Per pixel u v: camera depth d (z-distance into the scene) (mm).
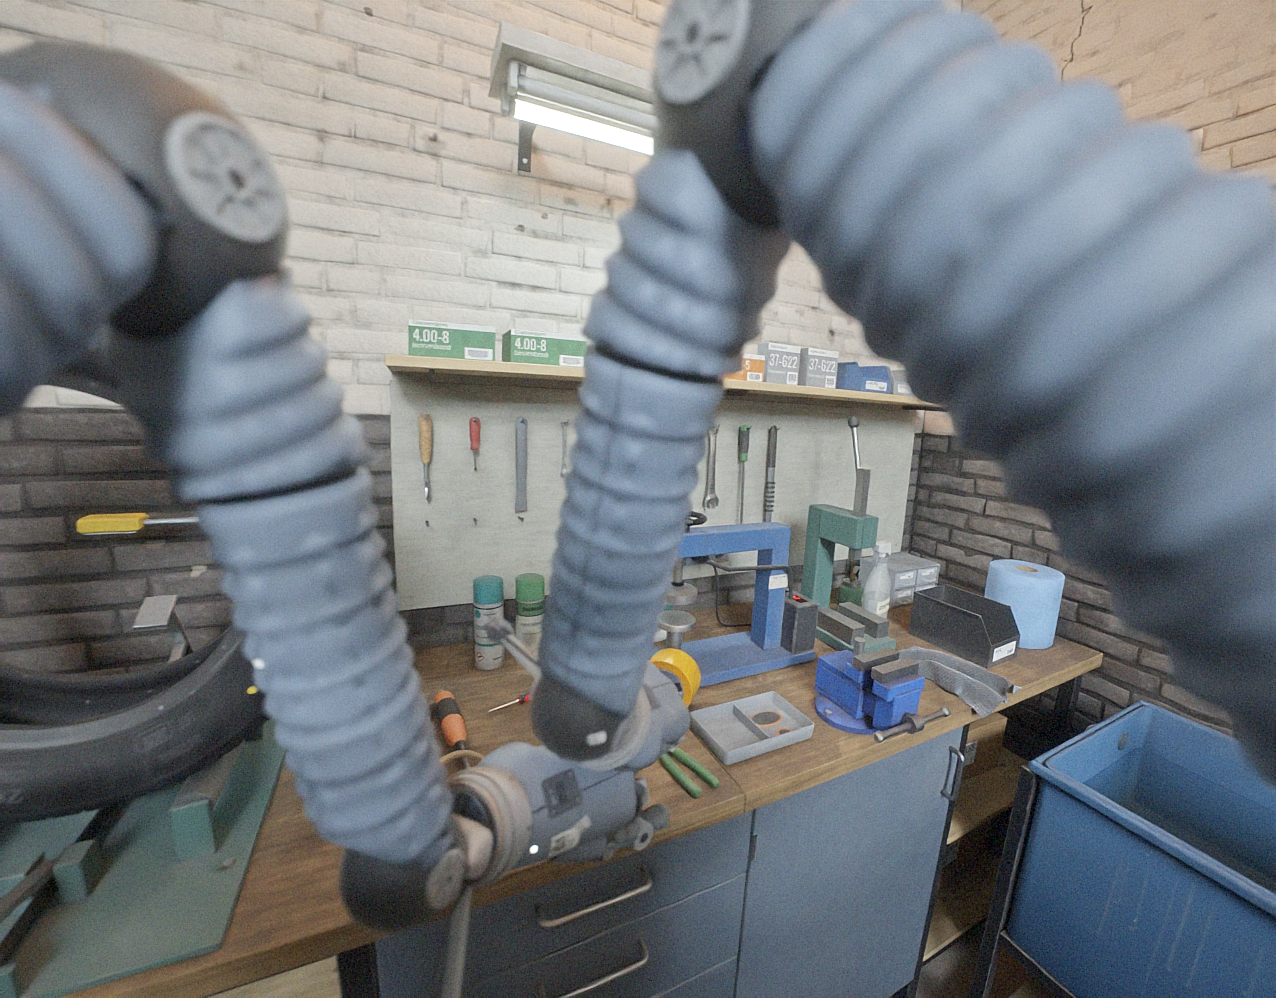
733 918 866
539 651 369
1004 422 144
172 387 210
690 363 253
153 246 172
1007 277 130
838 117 154
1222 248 109
